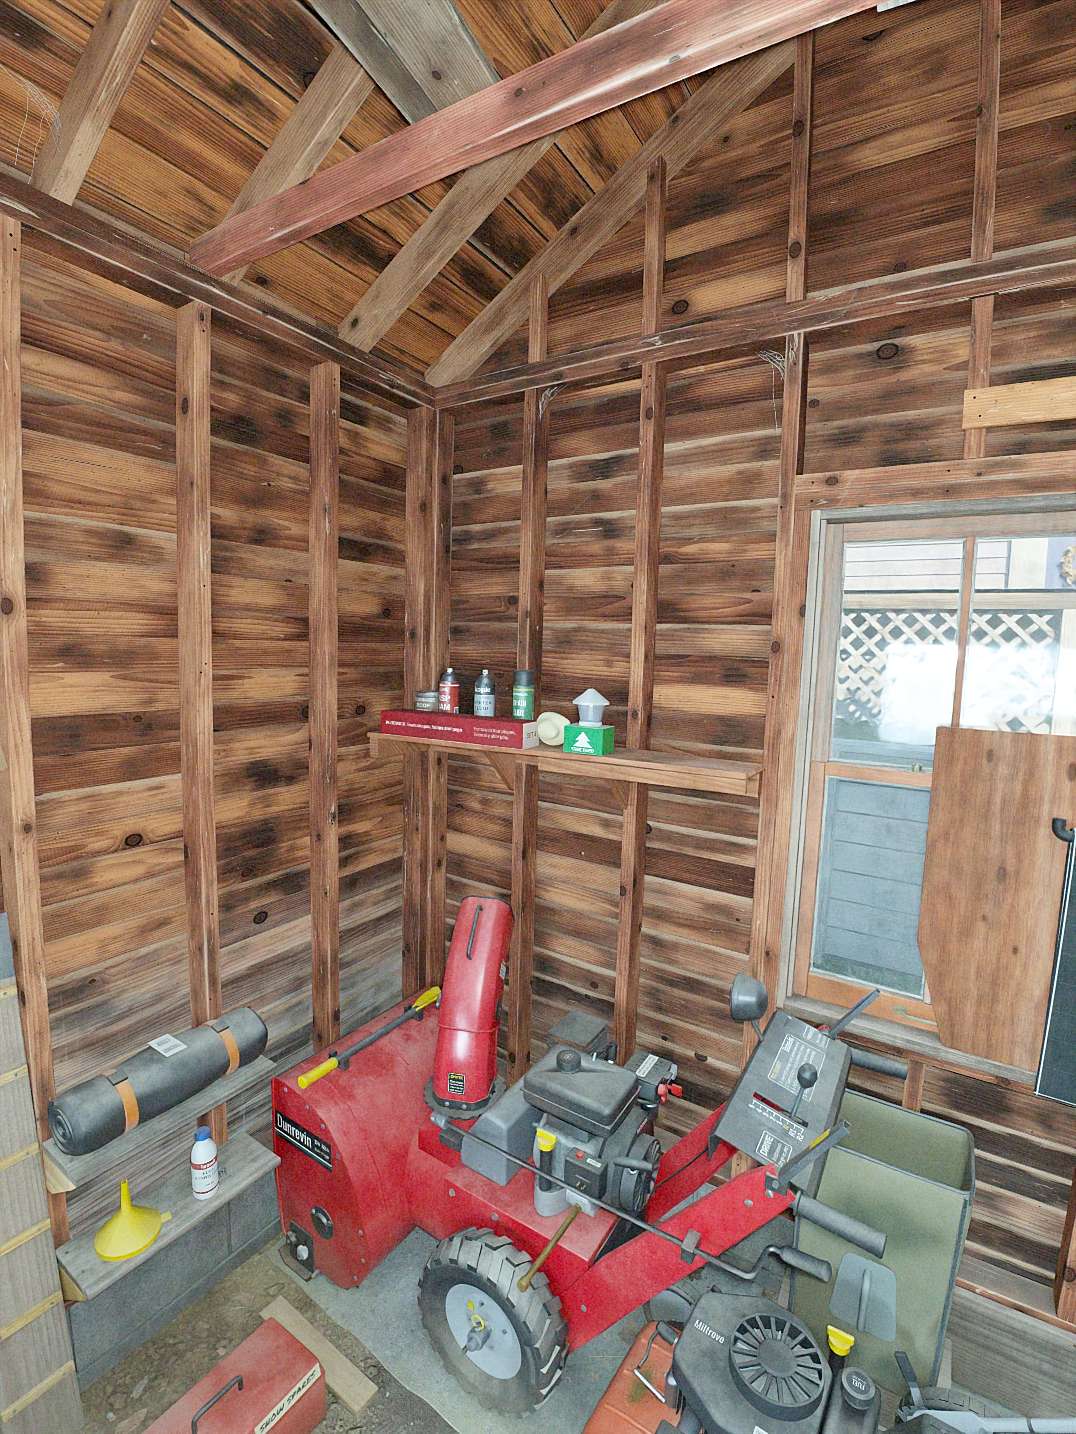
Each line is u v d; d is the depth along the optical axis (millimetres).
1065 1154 1490
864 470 1555
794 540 1653
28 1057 1358
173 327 1575
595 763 1763
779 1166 1149
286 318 1737
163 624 1624
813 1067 1251
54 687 1427
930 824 1538
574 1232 1526
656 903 2033
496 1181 1656
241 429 1756
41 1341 1338
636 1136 1574
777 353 1730
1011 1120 1550
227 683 1784
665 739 1982
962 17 1441
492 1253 1496
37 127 1236
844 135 1600
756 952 1775
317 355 1833
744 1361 1228
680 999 2005
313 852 2050
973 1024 1485
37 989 1355
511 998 2243
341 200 1273
